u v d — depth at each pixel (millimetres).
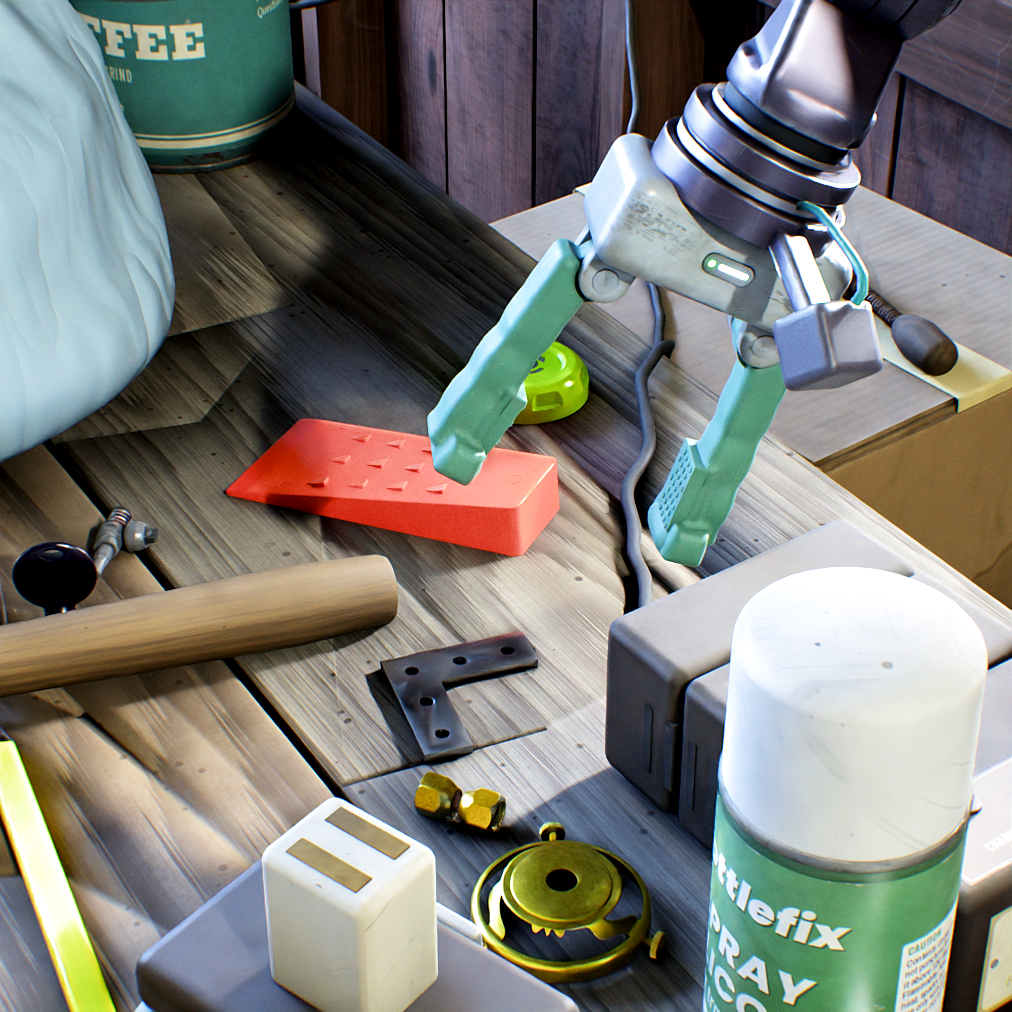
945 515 1339
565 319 754
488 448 778
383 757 817
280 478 964
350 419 1016
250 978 627
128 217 1014
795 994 588
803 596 568
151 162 1229
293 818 790
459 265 1142
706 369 1325
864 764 540
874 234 1471
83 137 968
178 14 1179
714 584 787
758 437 787
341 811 611
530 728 831
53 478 975
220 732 830
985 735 718
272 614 853
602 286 744
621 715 782
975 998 685
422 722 828
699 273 732
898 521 1311
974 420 1311
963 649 549
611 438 1002
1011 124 1610
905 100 1775
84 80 987
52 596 867
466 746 816
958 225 1764
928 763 544
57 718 837
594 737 826
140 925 747
